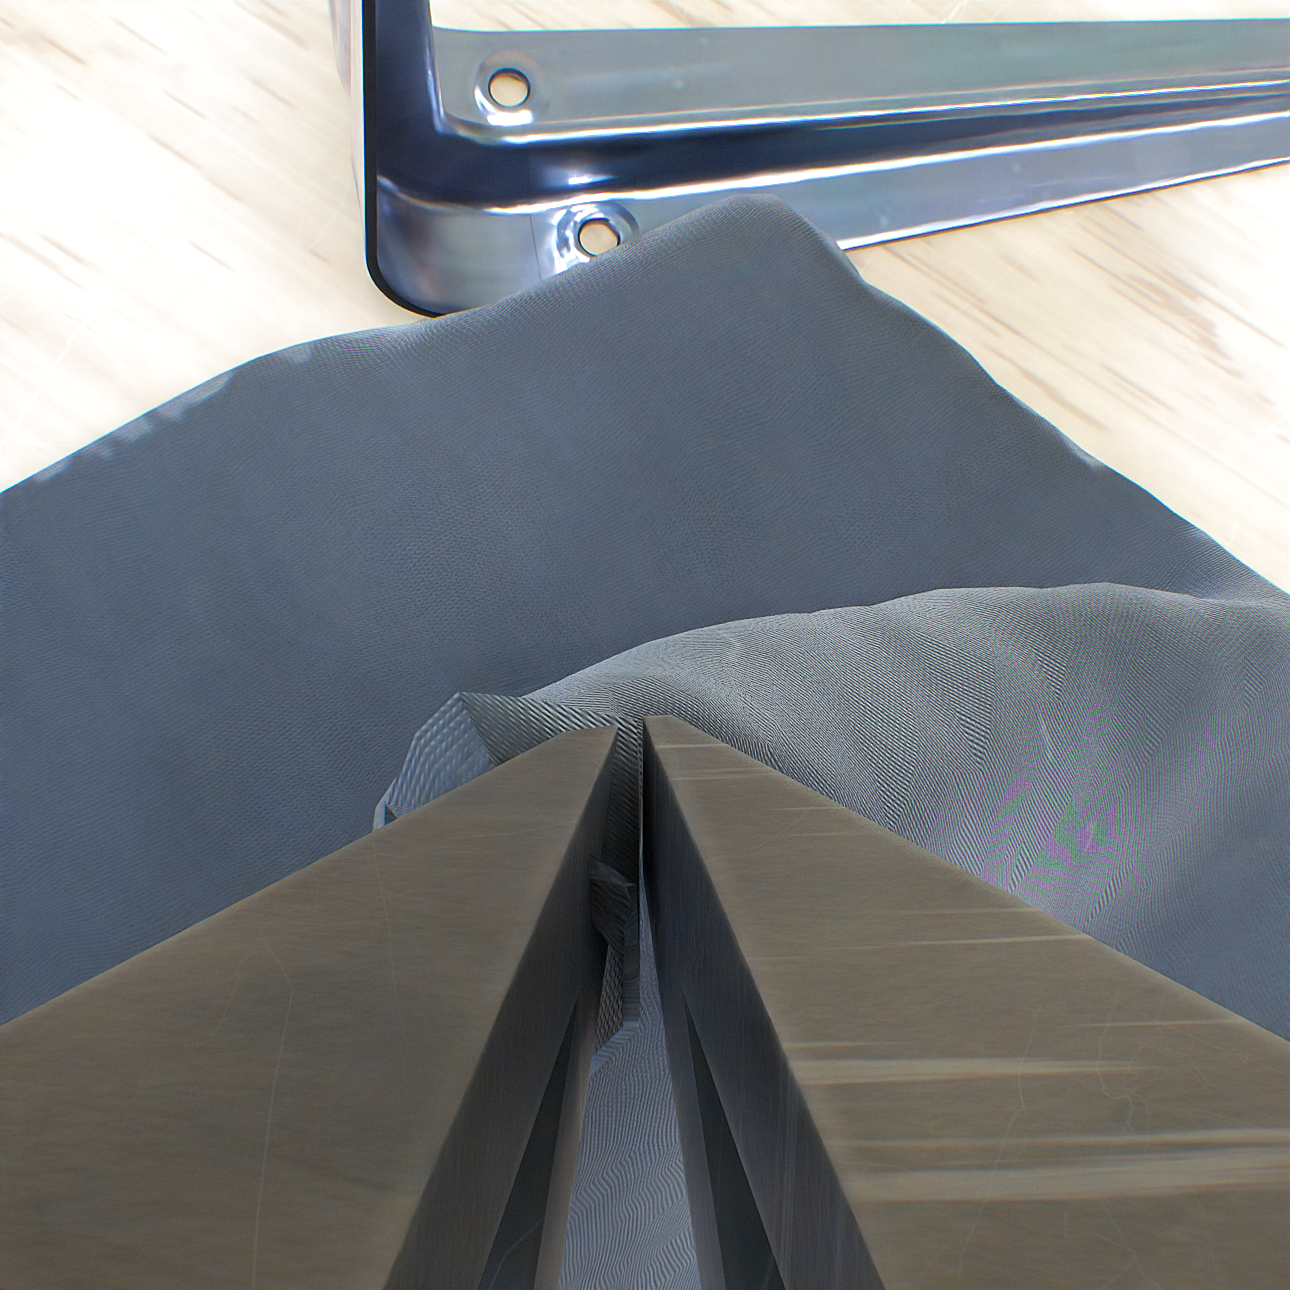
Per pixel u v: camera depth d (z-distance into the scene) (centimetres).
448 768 13.7
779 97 26.1
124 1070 9.3
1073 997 10.0
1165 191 26.4
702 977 12.1
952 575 24.7
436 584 24.2
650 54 26.1
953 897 11.2
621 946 13.4
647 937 15.8
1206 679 21.7
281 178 25.4
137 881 23.5
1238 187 26.5
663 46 26.1
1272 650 22.5
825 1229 8.9
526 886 11.5
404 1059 9.5
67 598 24.1
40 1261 7.8
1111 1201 8.3
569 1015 12.7
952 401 24.6
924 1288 7.8
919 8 26.6
